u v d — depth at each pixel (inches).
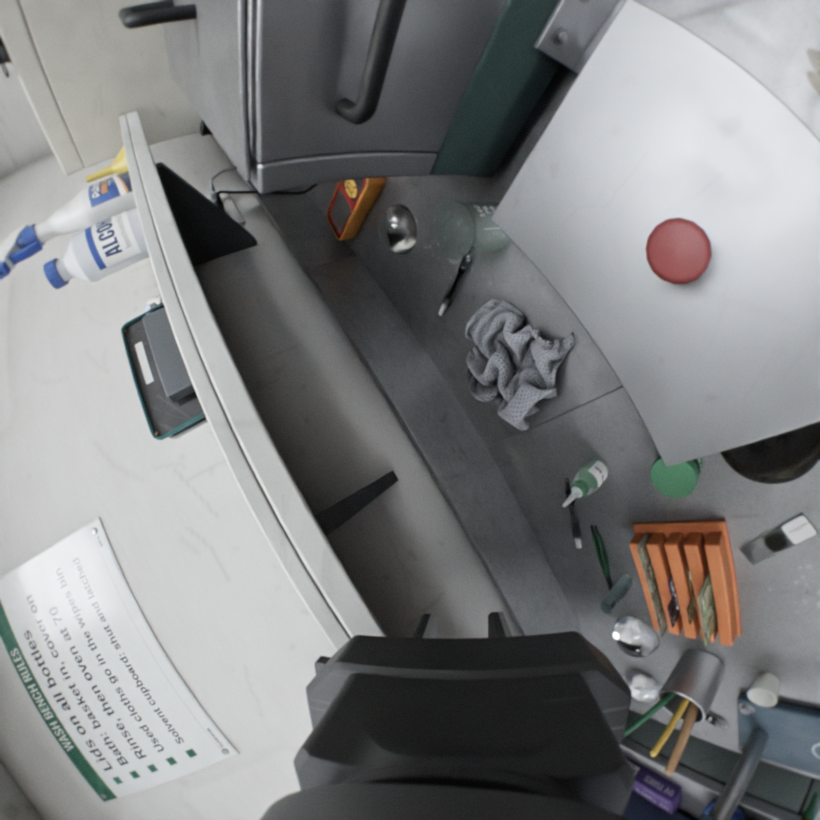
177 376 9.18
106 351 16.33
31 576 11.71
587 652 2.98
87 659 11.56
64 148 9.21
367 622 6.54
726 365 4.08
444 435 18.92
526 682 2.84
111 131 10.35
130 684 11.93
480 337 14.05
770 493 5.53
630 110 2.97
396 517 18.34
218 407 6.96
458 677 3.18
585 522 14.26
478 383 16.11
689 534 8.55
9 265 7.77
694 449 5.43
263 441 7.03
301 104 4.31
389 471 18.96
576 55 3.97
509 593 17.34
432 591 17.68
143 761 10.55
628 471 10.86
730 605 6.90
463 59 4.14
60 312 15.90
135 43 6.35
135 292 17.77
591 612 16.15
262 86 3.58
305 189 21.89
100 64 6.29
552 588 18.13
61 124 7.84
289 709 13.96
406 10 2.76
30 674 9.93
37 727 8.96
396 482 18.89
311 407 18.81
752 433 3.97
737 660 7.11
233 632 14.51
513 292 12.10
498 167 9.04
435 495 19.27
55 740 9.13
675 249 3.34
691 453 5.53
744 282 3.09
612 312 6.03
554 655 3.12
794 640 4.65
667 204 3.62
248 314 19.39
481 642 3.85
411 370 19.55
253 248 20.92
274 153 5.22
